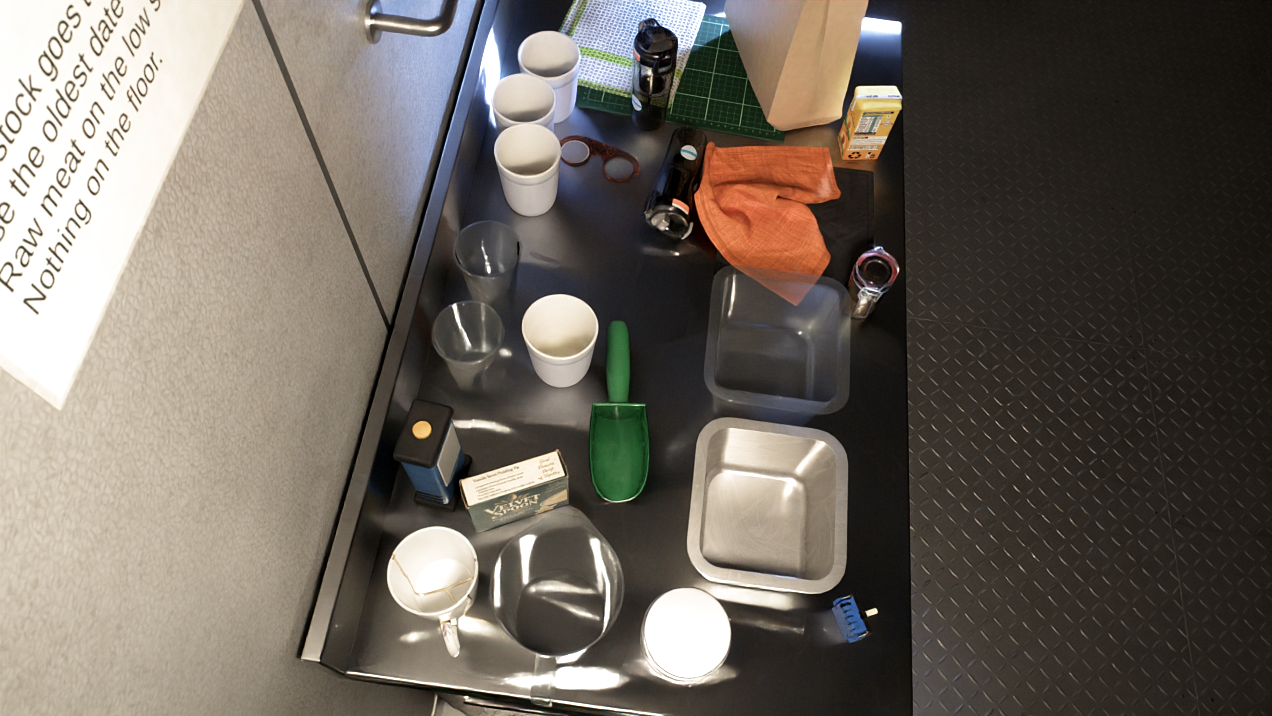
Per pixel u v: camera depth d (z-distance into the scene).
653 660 0.897
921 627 1.818
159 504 0.554
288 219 0.689
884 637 0.955
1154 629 1.843
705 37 1.329
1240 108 2.512
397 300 1.022
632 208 1.186
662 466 1.027
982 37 2.580
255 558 0.715
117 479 0.504
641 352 1.091
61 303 0.430
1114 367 2.115
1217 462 2.020
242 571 0.693
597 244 1.158
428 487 0.928
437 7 1.022
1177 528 1.944
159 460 0.546
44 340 0.421
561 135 1.234
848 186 1.222
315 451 0.820
